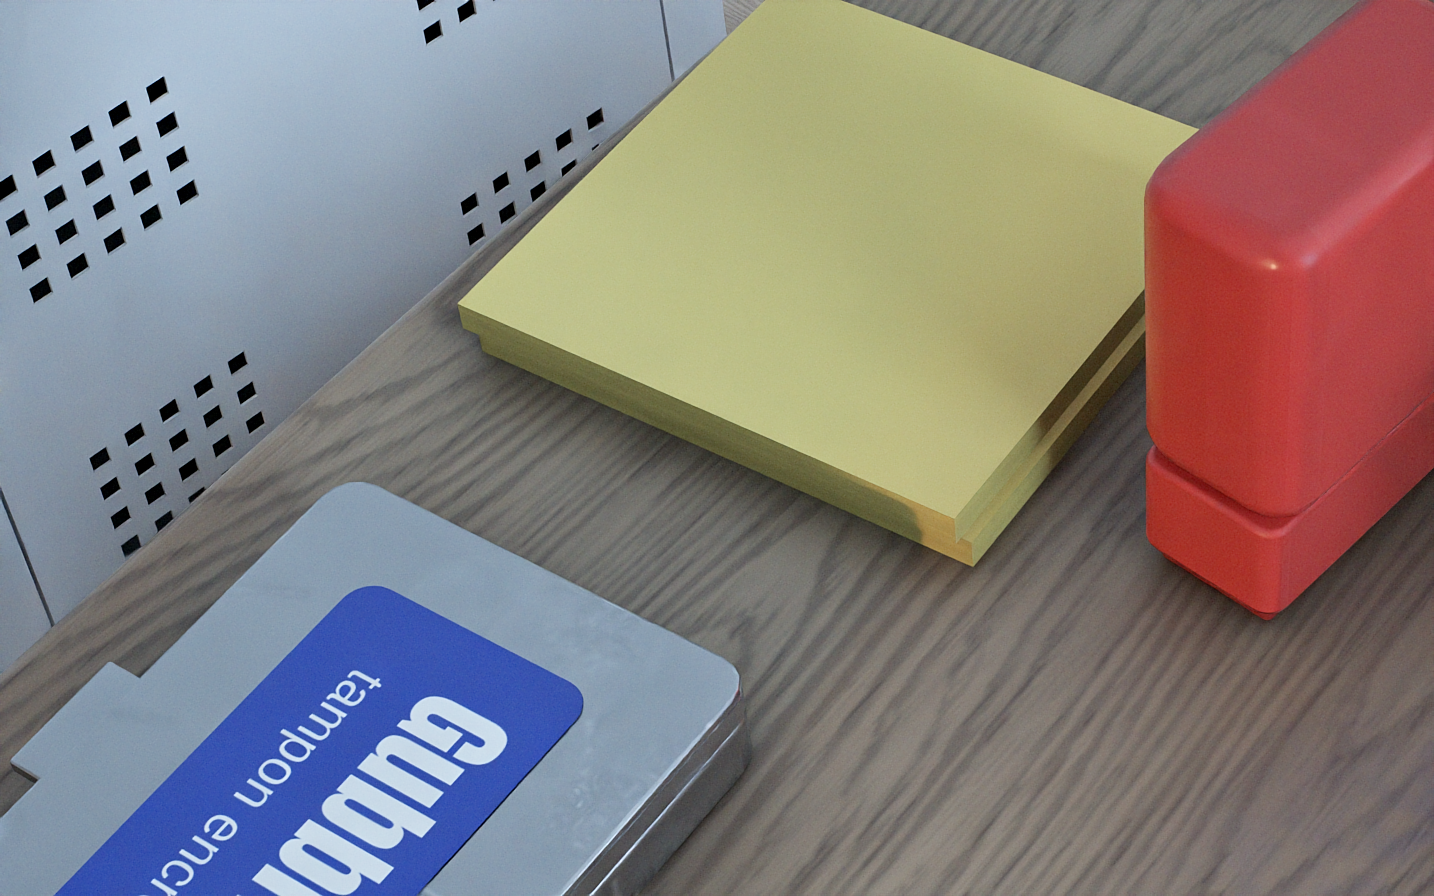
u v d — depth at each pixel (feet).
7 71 4.053
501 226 4.913
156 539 1.332
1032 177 1.375
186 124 4.330
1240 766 1.193
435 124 4.684
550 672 1.199
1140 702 1.218
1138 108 1.398
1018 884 1.169
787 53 1.447
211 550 1.322
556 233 1.383
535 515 1.316
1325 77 1.140
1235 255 1.098
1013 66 1.425
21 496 4.486
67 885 1.156
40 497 4.515
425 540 1.250
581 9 4.773
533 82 4.786
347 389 1.376
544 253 1.376
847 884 1.178
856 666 1.245
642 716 1.181
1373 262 1.116
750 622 1.266
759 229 1.371
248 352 4.663
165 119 4.669
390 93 4.582
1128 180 1.368
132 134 4.269
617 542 1.301
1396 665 1.216
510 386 1.366
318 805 1.169
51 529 4.565
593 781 1.164
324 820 1.164
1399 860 1.157
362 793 1.170
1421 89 1.130
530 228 1.431
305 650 1.219
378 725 1.191
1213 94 1.444
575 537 1.305
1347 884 1.152
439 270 4.866
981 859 1.178
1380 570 1.248
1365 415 1.176
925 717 1.225
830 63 1.439
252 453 1.359
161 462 4.656
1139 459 1.301
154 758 1.192
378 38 4.504
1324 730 1.200
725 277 1.354
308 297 4.692
